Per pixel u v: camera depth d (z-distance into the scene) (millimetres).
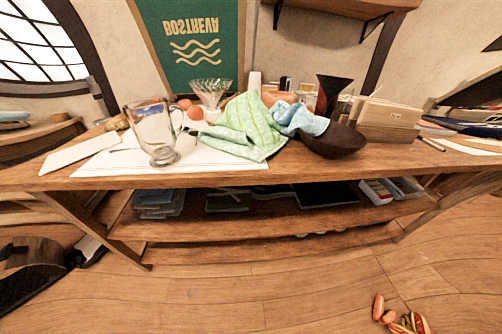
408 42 709
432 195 1046
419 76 838
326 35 700
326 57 778
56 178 254
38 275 639
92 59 656
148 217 577
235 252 760
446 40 716
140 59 707
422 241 870
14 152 560
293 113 382
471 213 1061
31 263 555
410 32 679
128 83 777
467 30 701
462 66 814
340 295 673
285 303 664
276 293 704
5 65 690
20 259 549
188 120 523
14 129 638
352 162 318
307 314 618
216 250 765
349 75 846
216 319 606
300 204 634
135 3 377
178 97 766
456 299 622
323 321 587
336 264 811
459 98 720
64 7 532
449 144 448
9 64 696
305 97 661
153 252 733
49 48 660
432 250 813
